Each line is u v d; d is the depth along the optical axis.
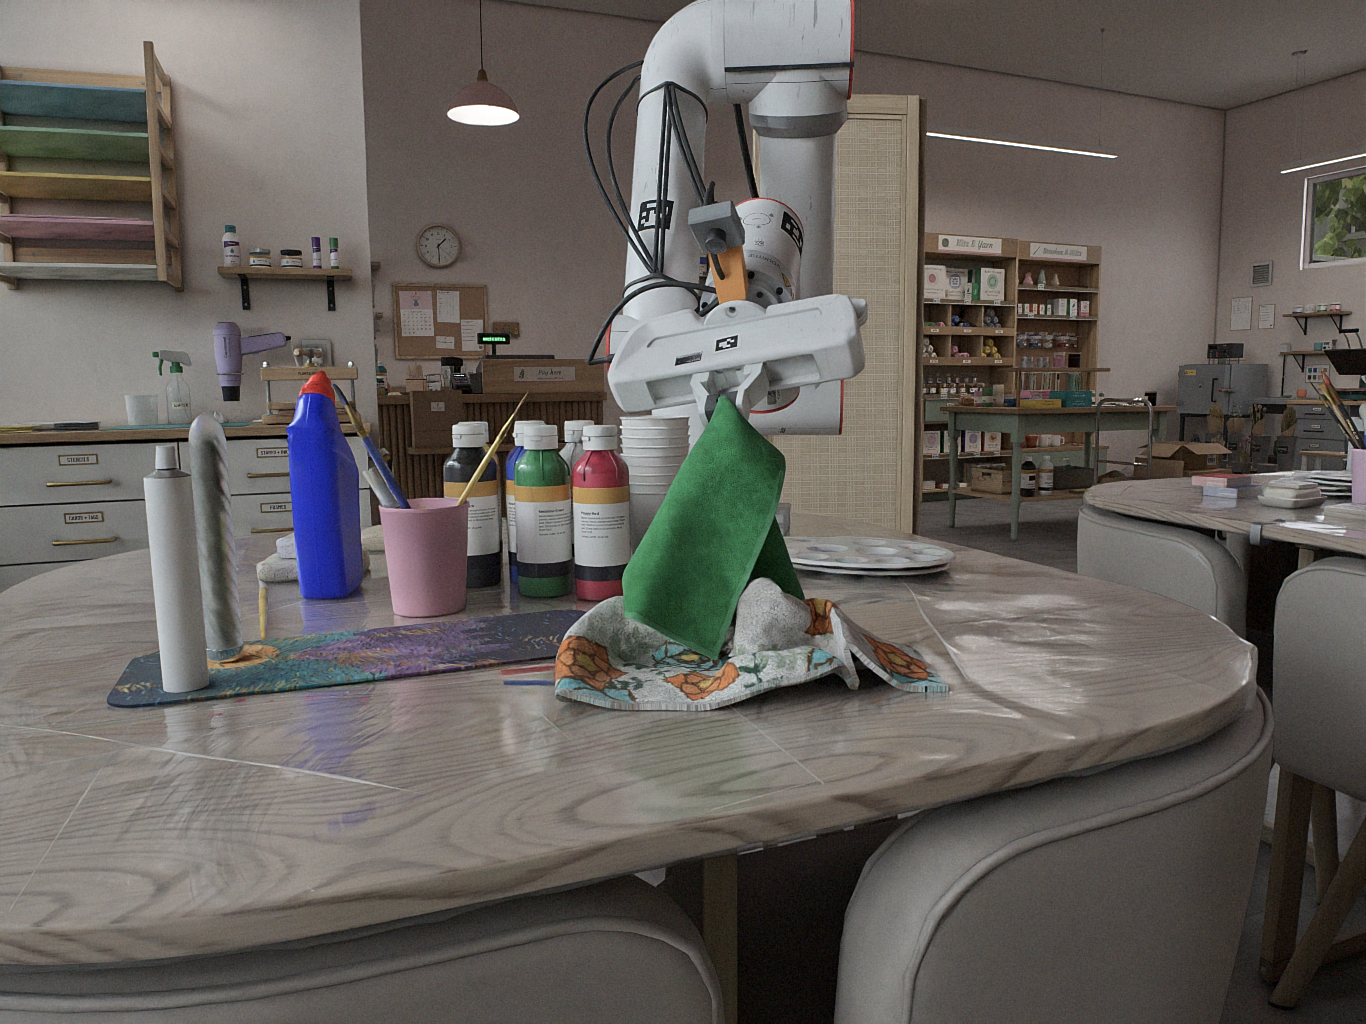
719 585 0.650
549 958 0.410
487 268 6.312
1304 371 8.089
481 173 6.218
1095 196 8.166
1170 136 8.410
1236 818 0.566
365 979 0.380
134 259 2.560
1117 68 7.513
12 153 2.400
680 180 0.951
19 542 2.192
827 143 1.060
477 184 6.218
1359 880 1.303
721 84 1.022
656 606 0.625
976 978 0.482
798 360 0.694
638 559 0.637
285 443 2.389
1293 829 1.384
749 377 0.683
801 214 1.088
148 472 2.279
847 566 0.938
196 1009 0.359
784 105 1.020
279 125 2.668
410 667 0.654
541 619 0.787
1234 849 0.570
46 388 2.533
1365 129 7.431
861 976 0.492
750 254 0.770
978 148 7.650
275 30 2.631
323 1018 0.373
